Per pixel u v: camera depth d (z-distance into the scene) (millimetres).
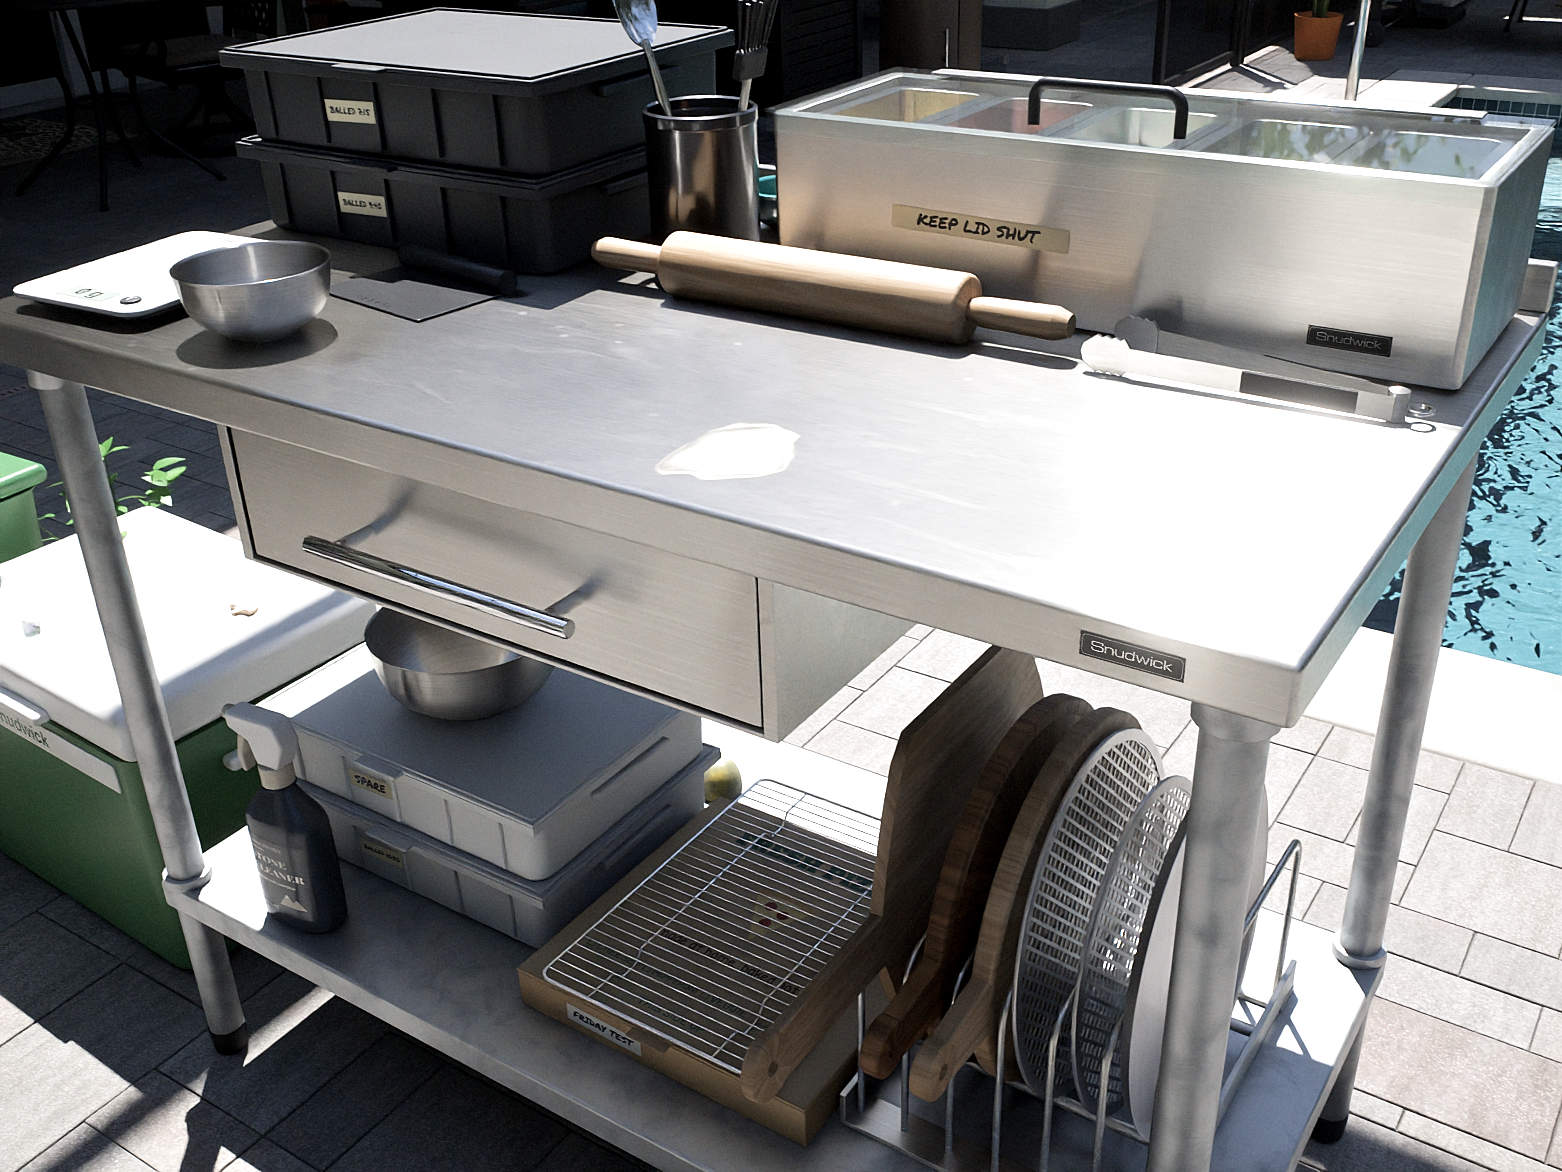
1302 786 2227
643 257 1363
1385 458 1010
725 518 966
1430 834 2122
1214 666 812
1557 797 2186
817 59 6598
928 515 955
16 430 3618
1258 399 1108
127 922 1974
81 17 10082
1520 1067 1744
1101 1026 1421
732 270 1299
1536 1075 1733
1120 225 1186
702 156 1368
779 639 1006
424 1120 1725
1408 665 1378
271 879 1614
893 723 2406
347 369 1223
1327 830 2135
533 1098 1454
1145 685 841
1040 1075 1311
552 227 1415
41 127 6810
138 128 6763
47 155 5676
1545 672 2482
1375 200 1074
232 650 1862
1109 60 7524
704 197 1385
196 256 1314
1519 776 2239
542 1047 1473
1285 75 7043
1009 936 1244
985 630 887
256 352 1266
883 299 1228
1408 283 1084
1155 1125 1029
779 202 1352
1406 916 1974
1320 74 7038
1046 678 2510
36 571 2066
